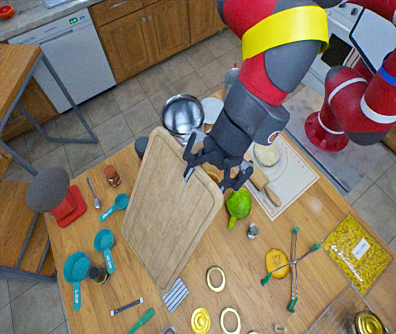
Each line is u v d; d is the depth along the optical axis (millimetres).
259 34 338
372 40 811
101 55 2168
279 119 347
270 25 322
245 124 374
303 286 832
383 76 608
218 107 1239
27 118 2156
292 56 317
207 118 1202
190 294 833
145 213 634
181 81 2614
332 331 767
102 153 2192
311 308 800
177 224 561
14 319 1578
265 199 990
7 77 1317
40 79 1985
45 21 1738
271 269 846
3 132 2112
